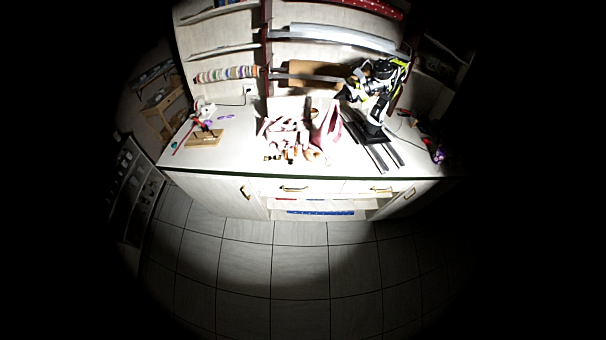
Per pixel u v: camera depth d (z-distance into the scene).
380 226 1.318
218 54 0.702
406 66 0.437
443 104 0.846
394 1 0.403
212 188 0.722
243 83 0.908
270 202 1.054
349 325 0.714
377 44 0.573
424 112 1.044
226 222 1.243
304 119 0.723
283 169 0.589
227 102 0.920
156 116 1.408
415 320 0.624
